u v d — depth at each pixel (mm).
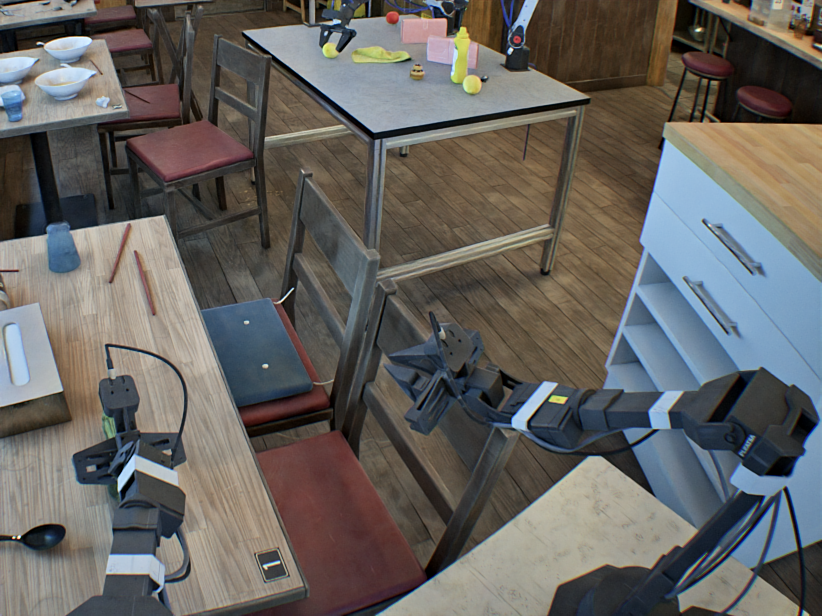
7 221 2968
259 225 2882
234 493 886
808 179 1163
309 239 2770
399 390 1978
